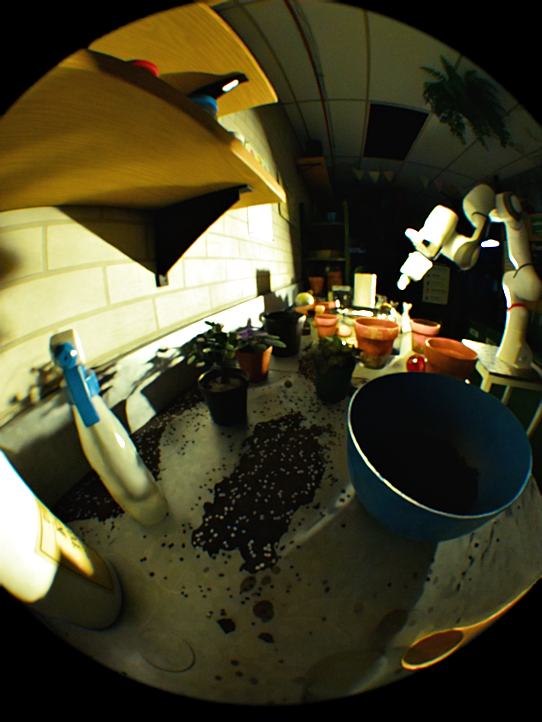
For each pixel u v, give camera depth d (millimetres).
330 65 471
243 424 372
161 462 281
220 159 189
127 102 55
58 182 109
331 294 1364
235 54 110
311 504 217
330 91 782
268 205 957
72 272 218
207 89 206
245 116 578
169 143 133
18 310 143
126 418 319
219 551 161
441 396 259
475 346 708
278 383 504
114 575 95
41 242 154
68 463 196
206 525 189
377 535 161
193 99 143
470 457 191
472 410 214
